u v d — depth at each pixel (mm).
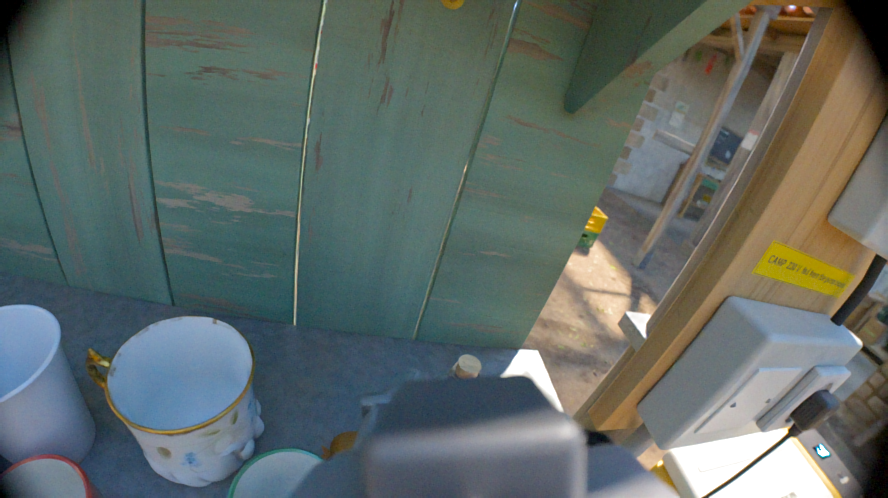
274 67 210
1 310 142
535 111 247
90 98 195
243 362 199
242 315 322
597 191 290
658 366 263
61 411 147
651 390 280
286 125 233
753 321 200
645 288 2693
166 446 143
